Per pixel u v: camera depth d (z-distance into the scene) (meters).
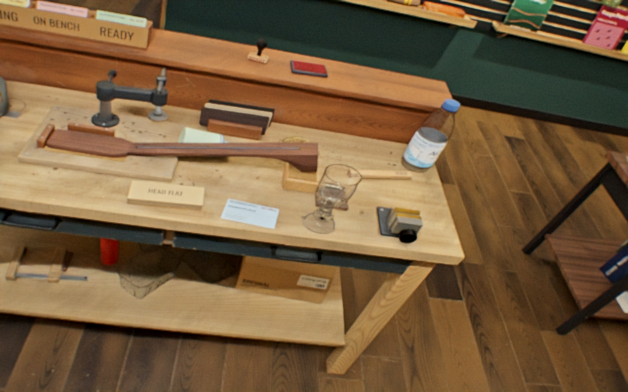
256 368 1.847
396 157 1.584
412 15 3.281
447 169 3.117
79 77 1.449
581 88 3.711
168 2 3.196
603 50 3.346
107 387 1.672
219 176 1.336
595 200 3.222
